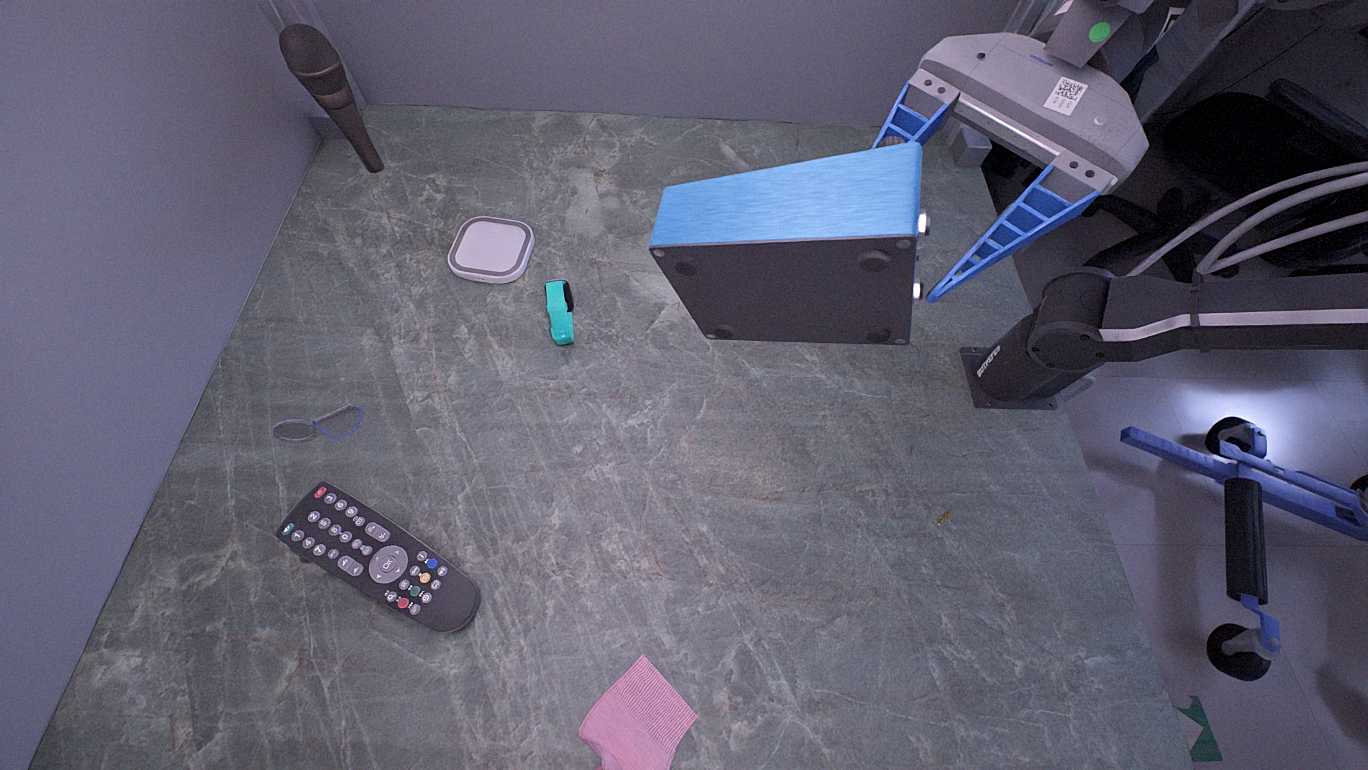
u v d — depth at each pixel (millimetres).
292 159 675
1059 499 547
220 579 473
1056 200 277
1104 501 1485
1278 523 1481
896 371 607
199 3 536
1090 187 275
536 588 483
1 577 386
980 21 667
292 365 572
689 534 512
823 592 494
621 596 483
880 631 481
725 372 595
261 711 430
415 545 472
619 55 706
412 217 674
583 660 458
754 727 442
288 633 456
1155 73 1372
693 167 742
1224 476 1454
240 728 424
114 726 420
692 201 264
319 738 424
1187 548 1436
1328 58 1685
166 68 503
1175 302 436
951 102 302
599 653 461
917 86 307
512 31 678
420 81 739
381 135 739
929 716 452
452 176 710
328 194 685
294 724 427
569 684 449
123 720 422
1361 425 1640
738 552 506
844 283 256
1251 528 1345
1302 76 1753
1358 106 1610
